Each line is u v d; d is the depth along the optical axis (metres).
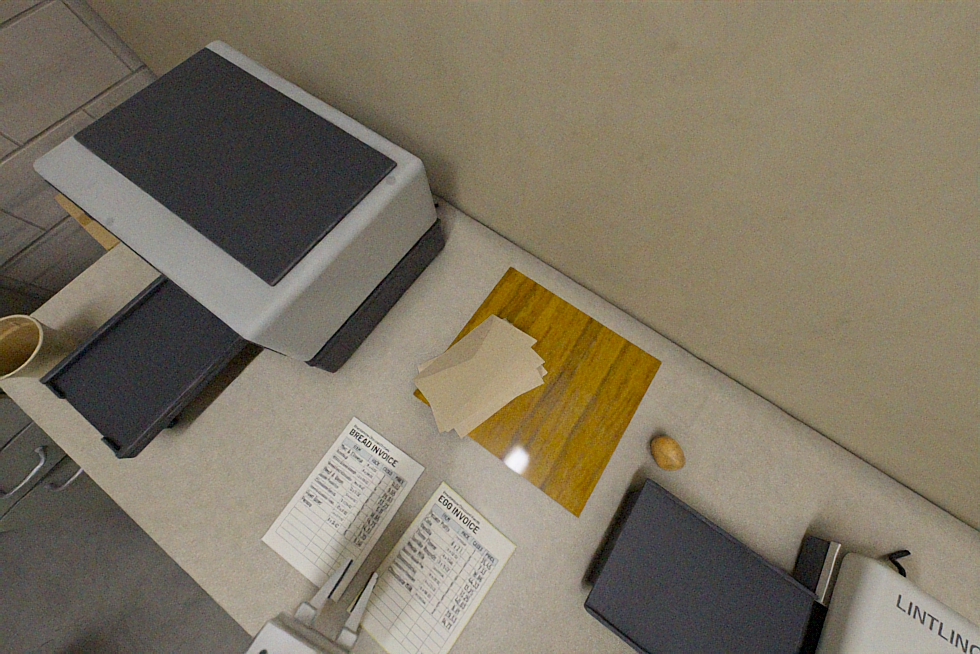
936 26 0.170
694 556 0.422
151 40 0.885
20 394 0.499
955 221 0.226
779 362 0.443
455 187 0.573
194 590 1.169
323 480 0.472
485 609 0.432
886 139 0.214
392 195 0.396
